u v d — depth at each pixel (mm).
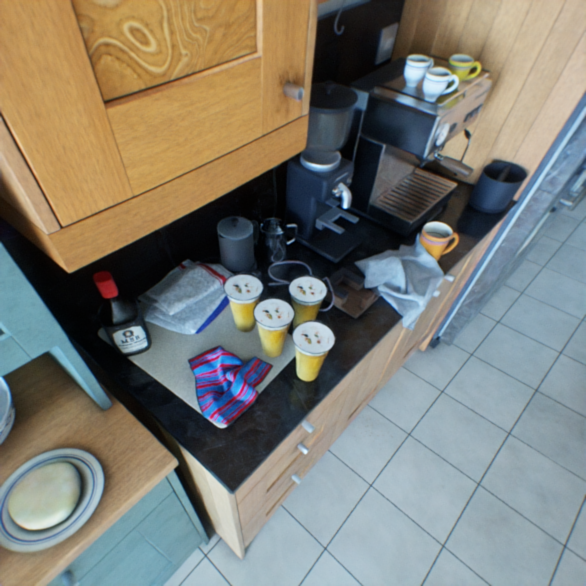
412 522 1613
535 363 2126
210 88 574
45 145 459
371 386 1595
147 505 892
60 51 425
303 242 1227
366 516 1618
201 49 542
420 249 1170
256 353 969
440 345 2181
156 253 1085
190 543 1341
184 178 621
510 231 1529
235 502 925
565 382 2059
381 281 1084
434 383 2025
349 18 1161
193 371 899
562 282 2516
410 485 1701
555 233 2818
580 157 1277
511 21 1173
